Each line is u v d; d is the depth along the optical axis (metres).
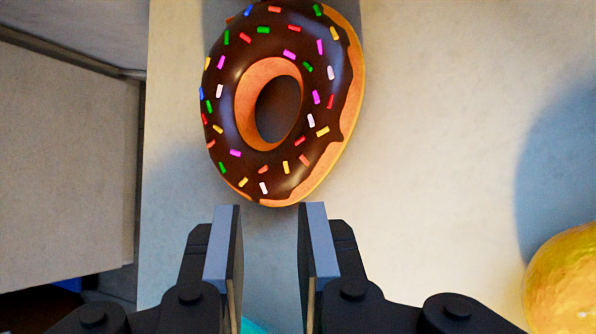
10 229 1.021
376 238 0.250
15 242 1.043
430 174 0.228
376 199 0.244
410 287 0.249
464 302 0.076
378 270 0.255
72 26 0.813
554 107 0.198
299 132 0.217
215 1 0.253
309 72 0.208
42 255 1.124
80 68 1.068
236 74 0.225
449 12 0.205
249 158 0.234
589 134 0.195
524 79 0.200
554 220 0.210
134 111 1.302
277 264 0.283
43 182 1.065
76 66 1.056
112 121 1.208
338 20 0.203
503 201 0.217
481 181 0.219
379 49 0.223
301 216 0.107
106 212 1.287
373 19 0.220
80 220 1.206
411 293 0.250
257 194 0.242
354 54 0.205
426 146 0.225
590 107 0.193
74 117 1.093
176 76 0.277
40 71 0.977
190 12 0.261
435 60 0.213
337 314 0.077
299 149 0.219
